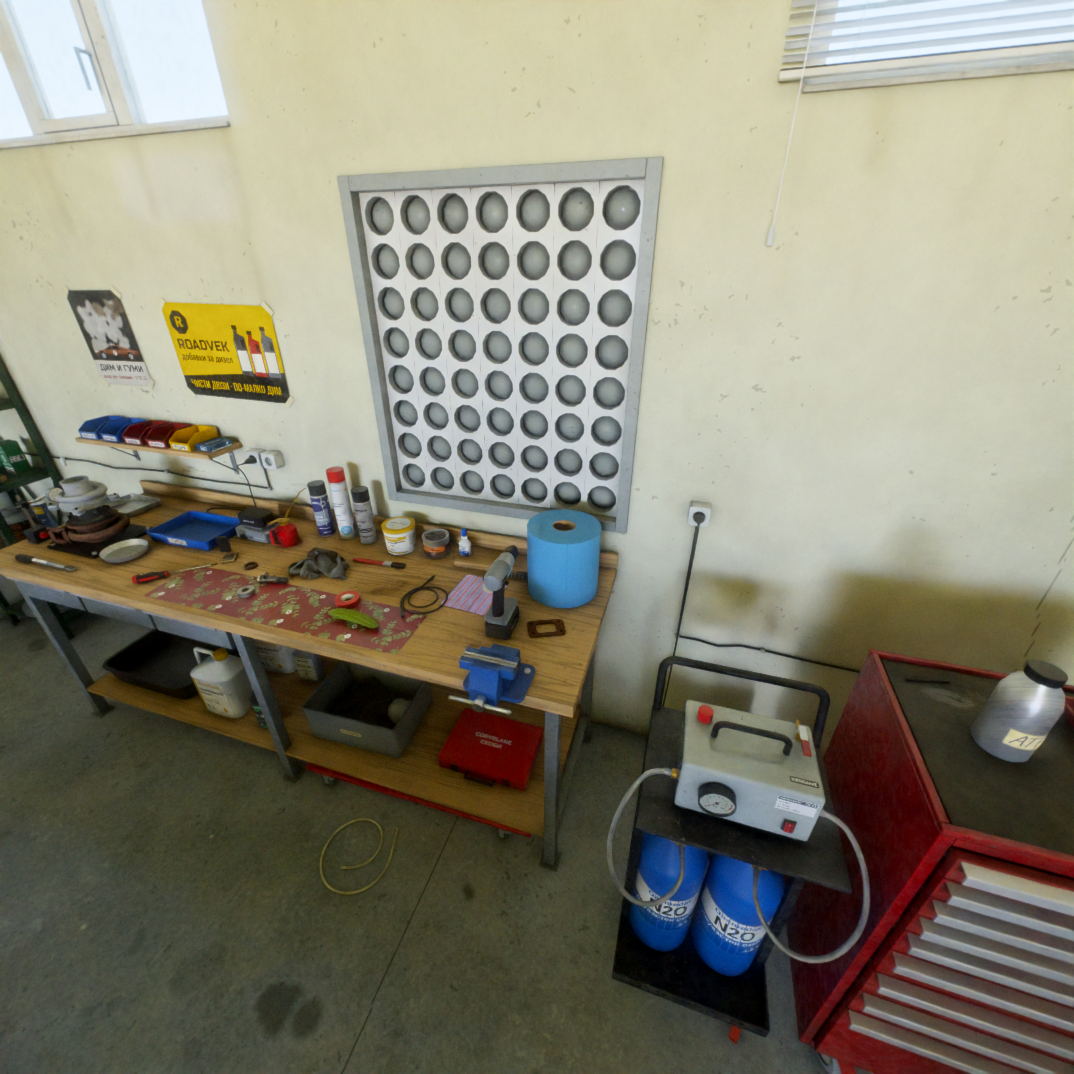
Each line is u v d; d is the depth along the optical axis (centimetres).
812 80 112.3
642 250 131.6
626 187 133.1
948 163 107.7
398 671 137.4
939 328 121.2
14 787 196.0
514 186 137.4
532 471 177.9
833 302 125.2
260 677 173.1
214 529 205.1
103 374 214.9
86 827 181.9
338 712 204.2
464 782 179.1
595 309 145.7
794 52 106.9
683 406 148.1
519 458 176.2
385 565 179.8
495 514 185.5
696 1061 128.1
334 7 128.3
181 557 186.0
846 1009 105.3
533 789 176.7
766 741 101.8
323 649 143.3
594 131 123.8
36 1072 126.7
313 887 164.2
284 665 224.3
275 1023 134.8
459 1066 127.4
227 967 145.5
